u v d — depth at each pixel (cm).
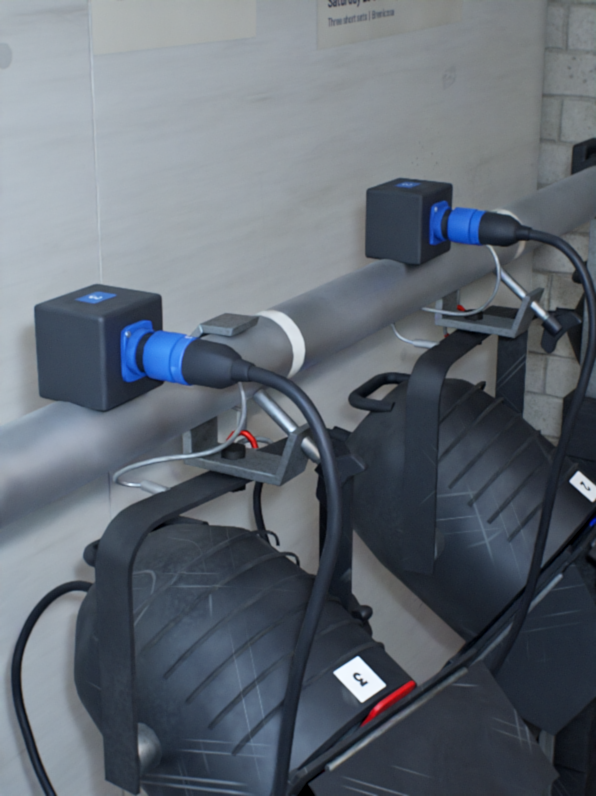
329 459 74.0
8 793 149.9
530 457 125.2
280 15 169.2
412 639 235.4
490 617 123.7
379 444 126.0
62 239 142.1
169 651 93.4
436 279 112.4
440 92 209.6
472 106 220.0
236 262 170.2
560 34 239.0
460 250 116.7
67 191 141.5
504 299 244.6
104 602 89.4
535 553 113.8
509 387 138.6
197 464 95.0
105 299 79.5
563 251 105.2
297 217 180.6
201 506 172.7
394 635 228.9
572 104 241.4
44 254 140.2
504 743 95.8
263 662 92.5
